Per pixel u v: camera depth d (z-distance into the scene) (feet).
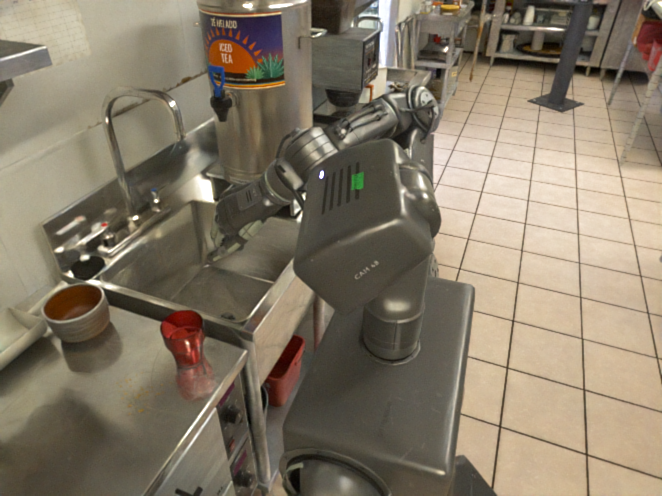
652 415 6.207
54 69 3.570
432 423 1.514
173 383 3.061
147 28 4.336
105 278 4.012
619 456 5.748
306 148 2.137
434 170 11.804
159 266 4.660
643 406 6.324
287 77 4.006
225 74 3.885
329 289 1.269
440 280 2.084
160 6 4.424
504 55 18.640
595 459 5.716
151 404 2.934
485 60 19.919
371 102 2.607
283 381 5.191
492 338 7.288
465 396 6.433
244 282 5.181
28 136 3.497
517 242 9.335
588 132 13.777
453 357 1.733
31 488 2.513
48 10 3.417
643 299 8.014
